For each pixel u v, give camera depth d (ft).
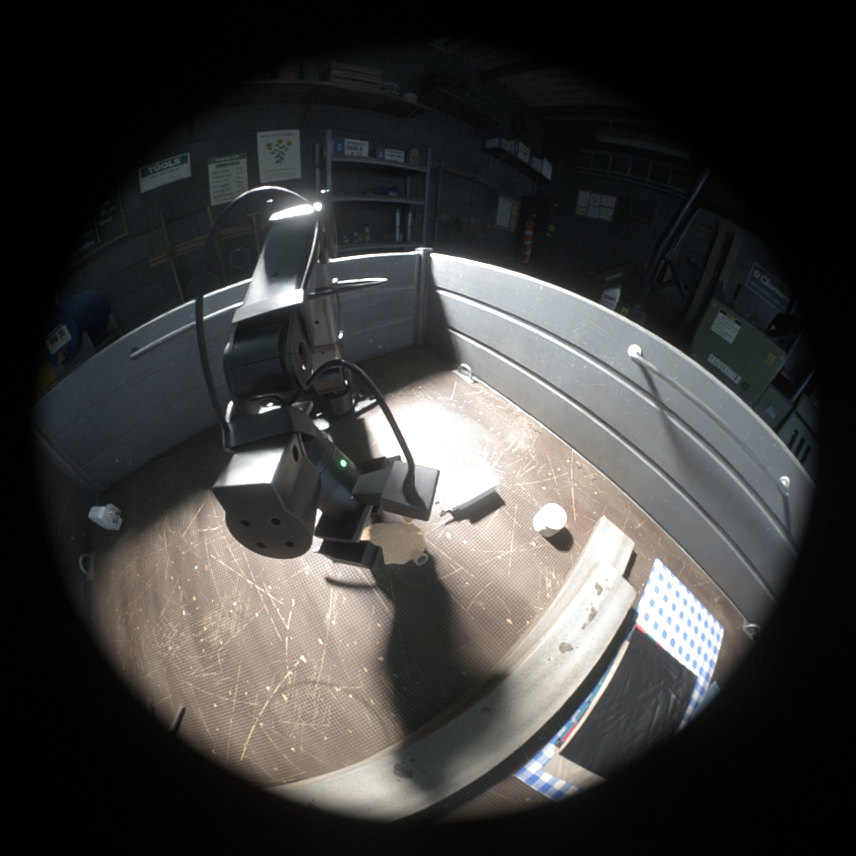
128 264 1.989
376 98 2.243
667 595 0.789
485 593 0.970
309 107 1.946
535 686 0.539
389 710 0.551
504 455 1.598
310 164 3.394
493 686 0.573
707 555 0.803
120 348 0.741
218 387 1.514
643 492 1.235
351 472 0.724
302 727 0.421
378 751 0.393
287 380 0.520
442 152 4.773
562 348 1.422
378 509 0.749
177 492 1.126
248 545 0.397
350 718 0.500
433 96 2.648
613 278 4.098
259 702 0.454
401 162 3.893
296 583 0.927
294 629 0.762
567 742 0.350
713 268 3.582
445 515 1.275
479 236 8.017
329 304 1.085
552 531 1.125
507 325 1.705
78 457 0.643
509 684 0.561
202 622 0.640
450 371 2.302
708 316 2.196
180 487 1.159
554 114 3.576
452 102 2.897
